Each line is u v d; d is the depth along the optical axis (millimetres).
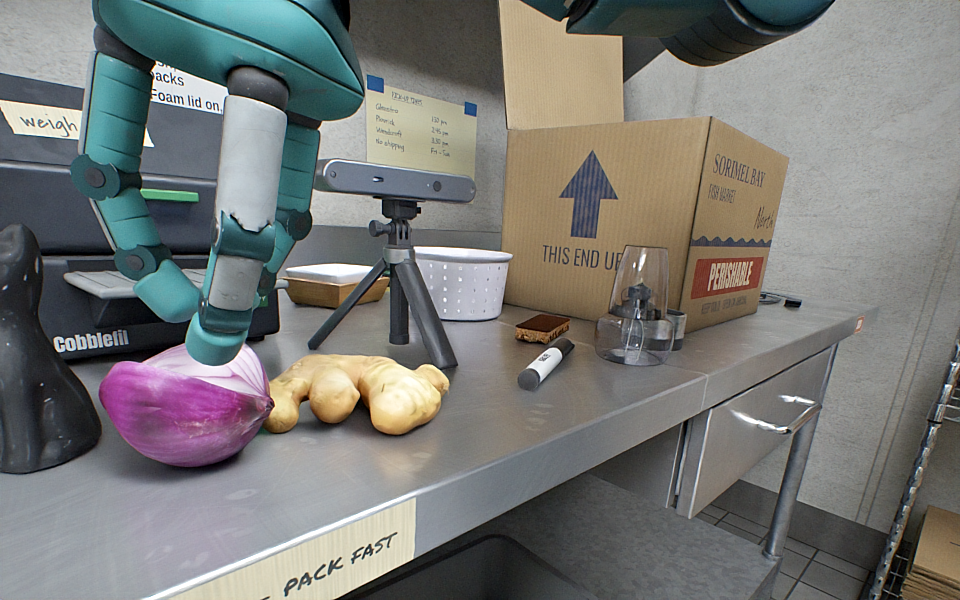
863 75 1468
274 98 182
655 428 434
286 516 223
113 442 280
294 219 260
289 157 247
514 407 372
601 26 282
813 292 1652
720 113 1748
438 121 1073
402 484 256
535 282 772
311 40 182
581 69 880
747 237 766
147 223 224
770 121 1650
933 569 1198
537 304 778
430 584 991
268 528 214
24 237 228
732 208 691
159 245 234
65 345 382
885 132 1457
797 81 1580
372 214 1024
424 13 994
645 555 1309
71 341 383
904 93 1414
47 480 239
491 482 291
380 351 497
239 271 196
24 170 343
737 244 740
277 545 205
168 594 177
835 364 1645
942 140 1378
